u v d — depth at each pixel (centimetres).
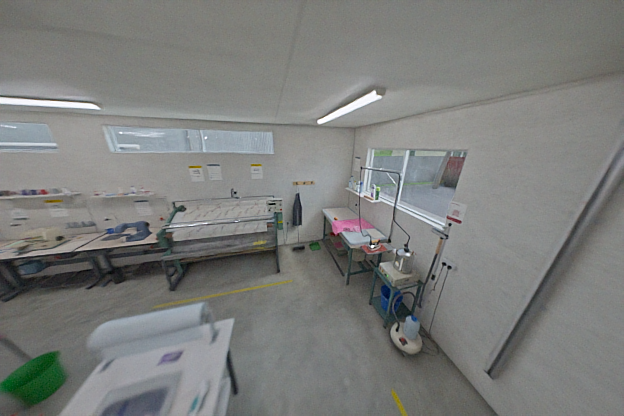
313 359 178.9
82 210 269.4
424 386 160.0
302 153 333.2
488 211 140.9
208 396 93.1
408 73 91.0
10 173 234.8
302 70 89.6
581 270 99.6
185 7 49.8
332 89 118.3
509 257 130.0
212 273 296.5
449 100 140.0
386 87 112.6
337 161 358.2
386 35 60.7
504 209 131.0
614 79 86.6
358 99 135.5
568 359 106.2
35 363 153.4
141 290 259.6
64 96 147.9
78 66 89.5
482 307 149.4
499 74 90.4
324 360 178.2
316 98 140.8
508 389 135.6
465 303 162.8
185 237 248.9
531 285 119.6
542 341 116.3
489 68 83.9
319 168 352.5
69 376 162.7
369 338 199.5
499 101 129.9
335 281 283.5
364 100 128.5
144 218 296.3
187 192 301.1
